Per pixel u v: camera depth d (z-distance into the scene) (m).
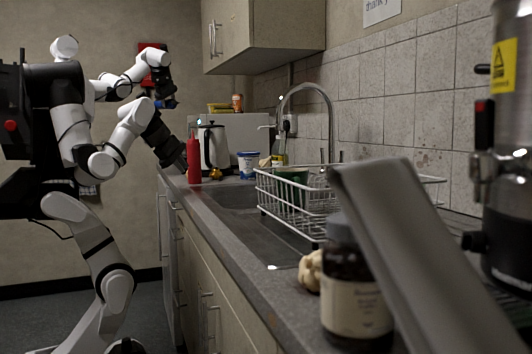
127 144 1.307
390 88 1.321
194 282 1.552
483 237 0.600
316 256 0.595
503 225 0.558
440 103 1.117
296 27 1.682
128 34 2.893
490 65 0.648
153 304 2.731
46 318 2.561
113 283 1.482
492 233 0.583
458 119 1.060
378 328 0.436
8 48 2.681
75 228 1.425
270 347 0.712
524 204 0.528
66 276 2.943
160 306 2.700
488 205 0.599
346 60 1.567
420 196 0.416
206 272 1.287
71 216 1.407
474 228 0.918
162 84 2.049
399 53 1.268
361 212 0.365
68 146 1.177
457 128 1.065
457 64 1.053
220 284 1.090
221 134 1.860
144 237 3.082
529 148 0.517
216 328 1.181
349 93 1.560
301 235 0.831
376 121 1.404
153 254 3.117
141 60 1.922
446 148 1.105
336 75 1.647
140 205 3.047
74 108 1.196
